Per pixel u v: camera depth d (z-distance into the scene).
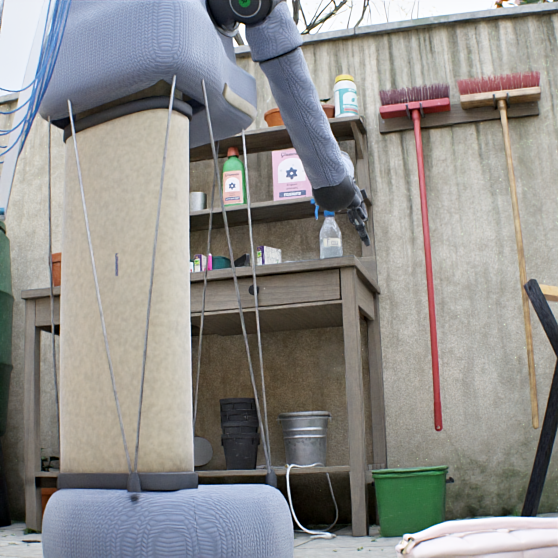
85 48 1.806
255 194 3.275
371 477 2.556
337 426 2.993
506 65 3.102
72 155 1.858
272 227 3.226
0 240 3.203
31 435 2.777
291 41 2.012
